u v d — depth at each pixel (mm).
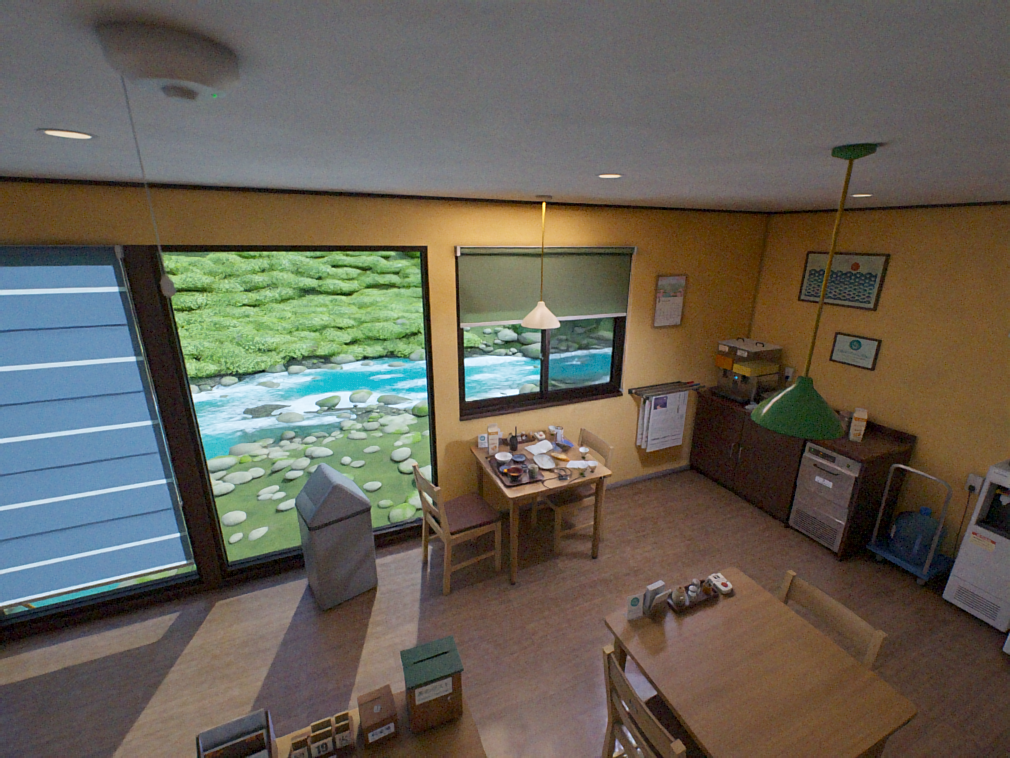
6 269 2176
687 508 3957
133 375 2499
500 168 1654
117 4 493
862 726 1499
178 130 1099
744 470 3980
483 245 3105
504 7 490
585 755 2062
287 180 2103
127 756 2037
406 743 1359
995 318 2839
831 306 3727
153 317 2455
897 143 1152
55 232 2205
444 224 2958
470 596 2964
